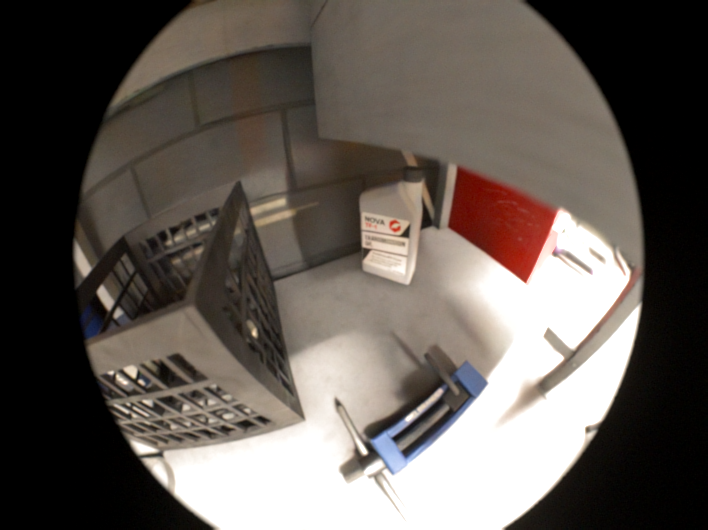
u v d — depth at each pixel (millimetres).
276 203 460
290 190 461
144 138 212
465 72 52
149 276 284
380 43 83
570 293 600
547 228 404
